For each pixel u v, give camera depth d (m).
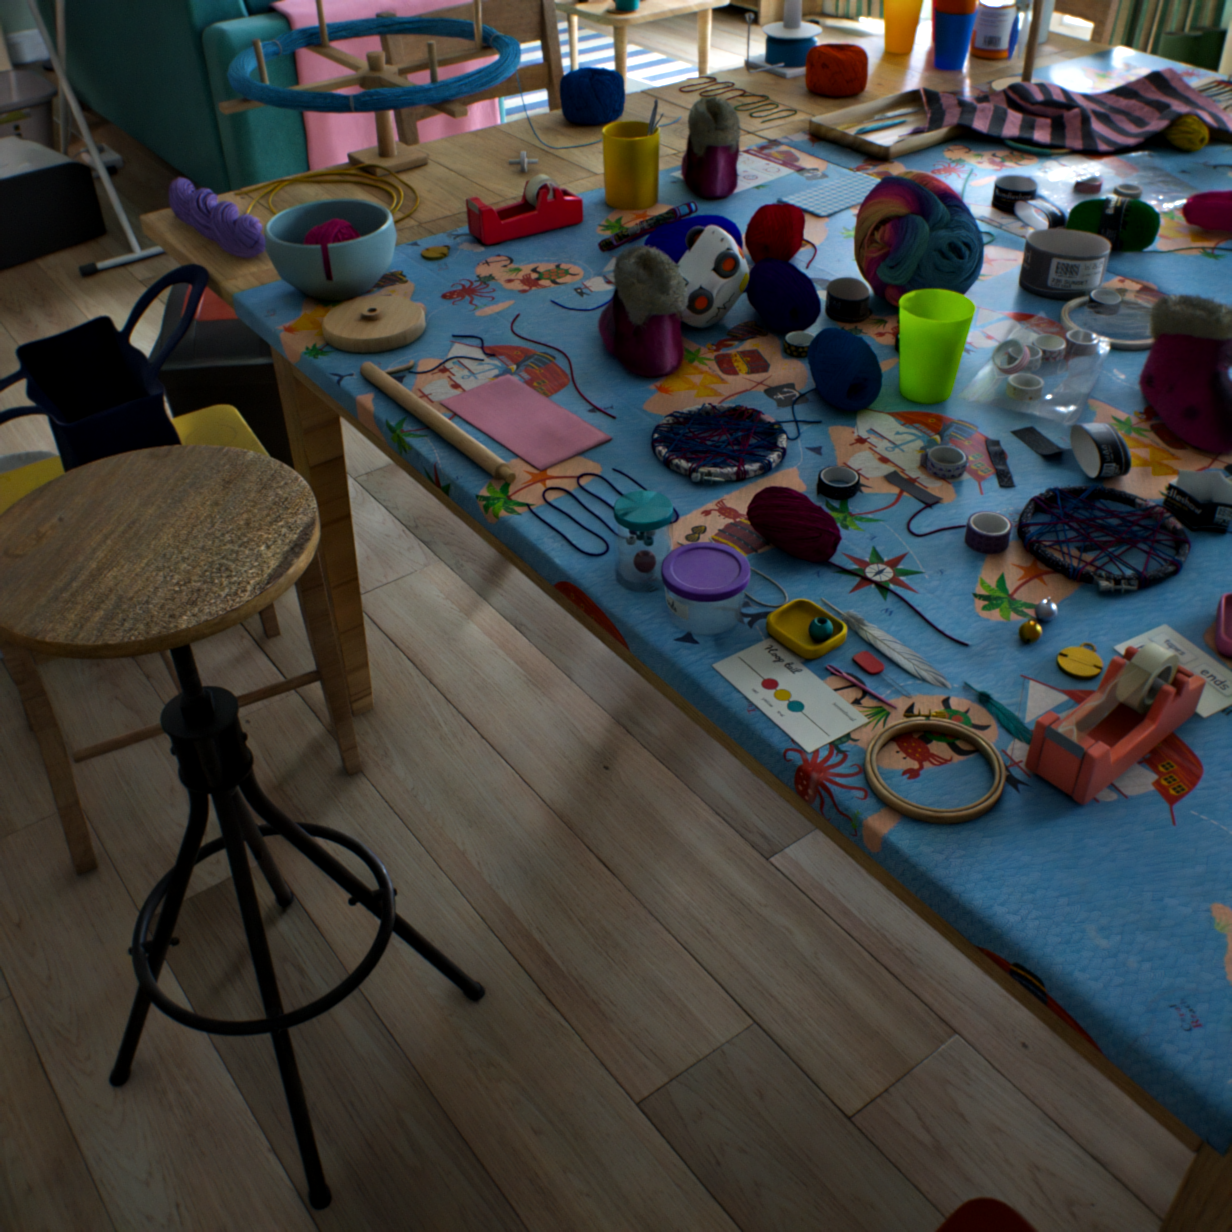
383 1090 1.555
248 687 2.142
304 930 1.747
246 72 1.798
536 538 1.161
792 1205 1.433
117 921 1.762
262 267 1.653
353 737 1.937
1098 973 0.786
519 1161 1.481
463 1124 1.519
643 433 1.301
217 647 2.225
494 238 1.680
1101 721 0.942
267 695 1.824
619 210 1.775
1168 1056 0.739
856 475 1.205
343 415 1.569
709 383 1.381
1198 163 1.901
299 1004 1.654
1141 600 1.075
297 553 1.102
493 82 1.771
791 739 0.953
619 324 1.380
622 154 1.725
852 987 1.660
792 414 1.326
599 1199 1.443
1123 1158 1.464
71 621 1.034
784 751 0.944
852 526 1.167
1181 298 1.297
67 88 3.494
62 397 1.768
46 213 3.549
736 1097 1.540
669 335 1.356
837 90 2.152
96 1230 1.418
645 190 1.761
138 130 4.022
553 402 1.349
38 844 1.874
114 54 3.911
